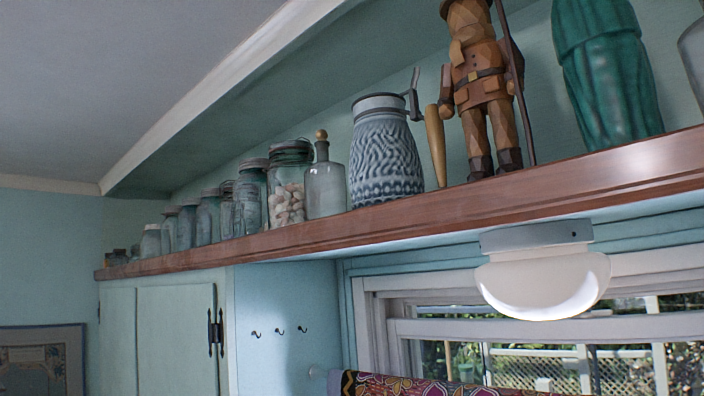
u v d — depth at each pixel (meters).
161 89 0.868
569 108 0.619
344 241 0.482
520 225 0.437
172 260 0.867
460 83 0.442
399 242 0.542
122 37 0.663
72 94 0.832
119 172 1.368
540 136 0.649
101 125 1.017
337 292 0.933
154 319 0.960
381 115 0.530
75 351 1.364
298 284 0.853
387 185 0.495
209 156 1.370
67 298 1.403
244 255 0.645
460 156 0.753
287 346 0.796
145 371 0.985
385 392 0.667
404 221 0.417
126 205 1.662
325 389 0.841
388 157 0.504
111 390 1.237
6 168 1.256
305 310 0.852
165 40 0.691
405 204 0.418
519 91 0.387
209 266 0.745
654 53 0.534
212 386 0.706
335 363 0.879
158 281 0.990
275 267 0.819
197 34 0.687
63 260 1.424
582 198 0.299
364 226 0.457
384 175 0.497
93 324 1.452
